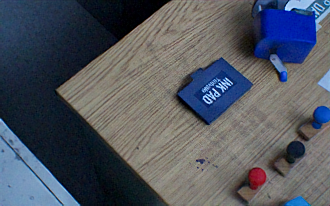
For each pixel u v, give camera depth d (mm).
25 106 1936
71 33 2071
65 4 2129
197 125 1081
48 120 1912
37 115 1921
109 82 1123
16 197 710
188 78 1128
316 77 1129
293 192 1022
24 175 723
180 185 1027
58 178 1820
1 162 731
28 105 1938
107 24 2085
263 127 1080
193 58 1149
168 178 1033
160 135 1072
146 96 1109
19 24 2087
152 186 1026
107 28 2077
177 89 1117
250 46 1162
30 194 712
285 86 1120
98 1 2132
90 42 2054
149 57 1150
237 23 1188
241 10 1203
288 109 1097
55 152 1860
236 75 1113
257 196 1018
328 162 1049
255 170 967
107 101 1104
